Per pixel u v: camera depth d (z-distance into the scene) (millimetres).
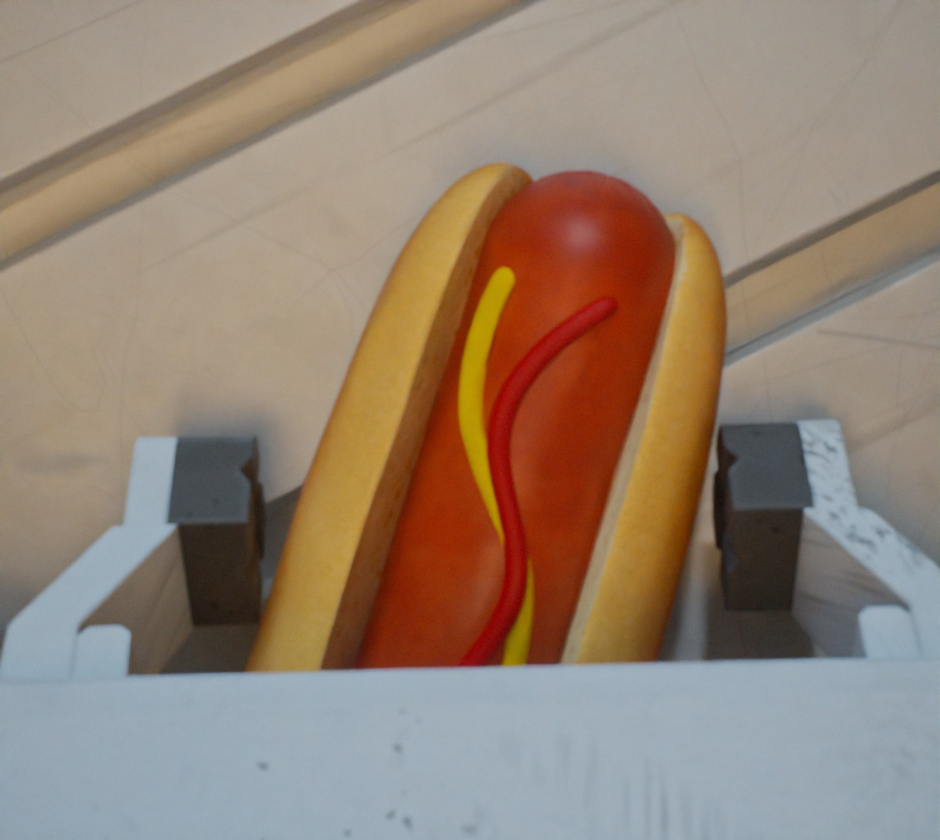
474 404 260
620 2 290
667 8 290
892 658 228
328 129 290
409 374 259
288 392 290
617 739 219
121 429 291
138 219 291
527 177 275
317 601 260
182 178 291
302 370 290
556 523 260
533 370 258
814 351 289
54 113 291
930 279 289
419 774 216
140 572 251
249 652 291
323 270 290
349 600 263
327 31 292
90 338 291
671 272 265
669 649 289
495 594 259
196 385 291
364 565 265
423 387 264
